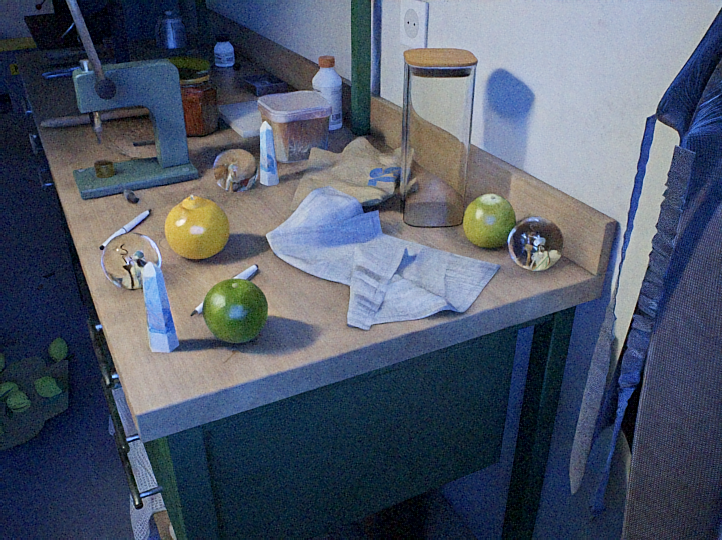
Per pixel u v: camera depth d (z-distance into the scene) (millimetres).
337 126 1464
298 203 1121
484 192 1127
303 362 775
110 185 1164
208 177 1239
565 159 977
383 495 1058
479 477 1414
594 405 777
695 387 663
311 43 1658
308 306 874
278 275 940
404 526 1231
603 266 939
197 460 803
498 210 967
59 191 1190
